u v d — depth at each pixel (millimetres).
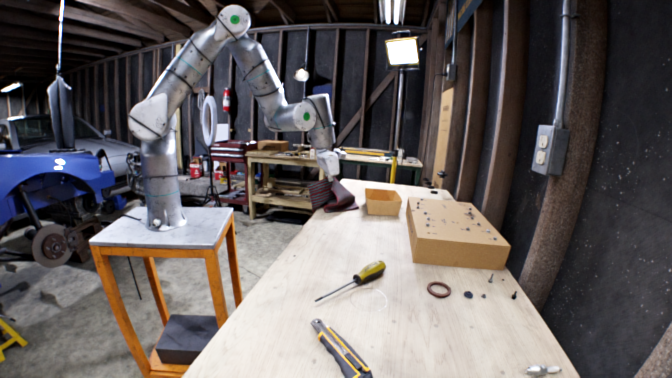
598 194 436
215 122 2128
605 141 419
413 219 794
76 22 2687
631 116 342
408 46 1565
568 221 510
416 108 3286
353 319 470
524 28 726
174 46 3527
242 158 2825
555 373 313
